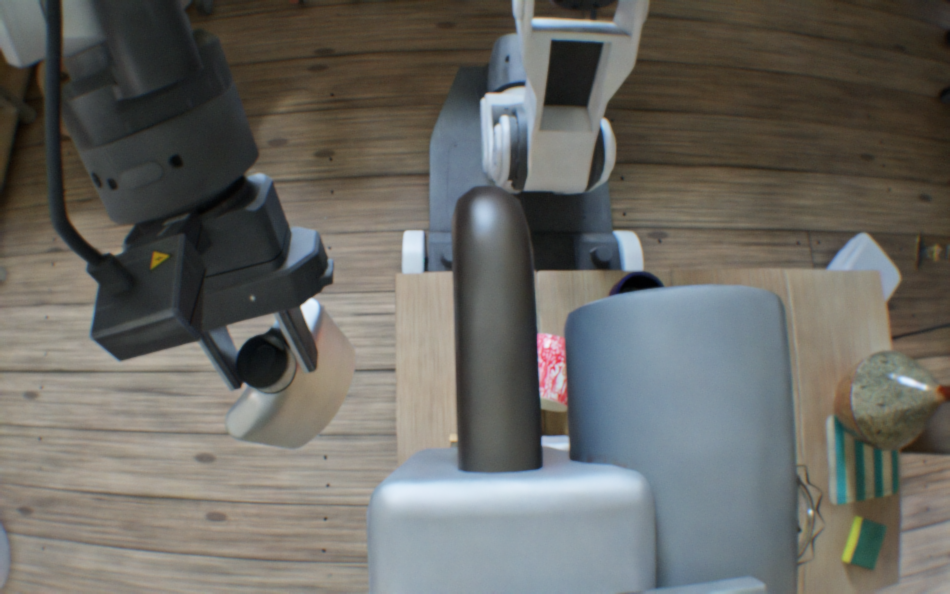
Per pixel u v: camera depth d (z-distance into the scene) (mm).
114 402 1448
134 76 191
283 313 317
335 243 1521
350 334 1477
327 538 1387
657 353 179
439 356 841
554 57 741
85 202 1556
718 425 169
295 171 1560
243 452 1426
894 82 1621
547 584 159
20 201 1564
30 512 1392
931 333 1462
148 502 1401
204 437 1433
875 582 765
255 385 340
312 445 1429
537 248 1315
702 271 862
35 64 1660
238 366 345
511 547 161
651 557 162
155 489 1408
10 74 1542
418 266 1302
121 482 1411
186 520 1394
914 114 1600
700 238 1517
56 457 1422
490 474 176
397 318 852
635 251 1306
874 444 719
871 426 707
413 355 842
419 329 849
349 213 1535
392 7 1658
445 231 1347
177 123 226
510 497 165
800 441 812
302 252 301
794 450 182
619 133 1574
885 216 1530
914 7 1693
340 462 1421
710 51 1628
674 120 1582
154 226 249
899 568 767
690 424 170
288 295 298
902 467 1391
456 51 1626
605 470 174
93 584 1357
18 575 1356
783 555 166
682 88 1603
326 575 1369
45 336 1483
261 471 1417
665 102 1594
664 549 168
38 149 1595
